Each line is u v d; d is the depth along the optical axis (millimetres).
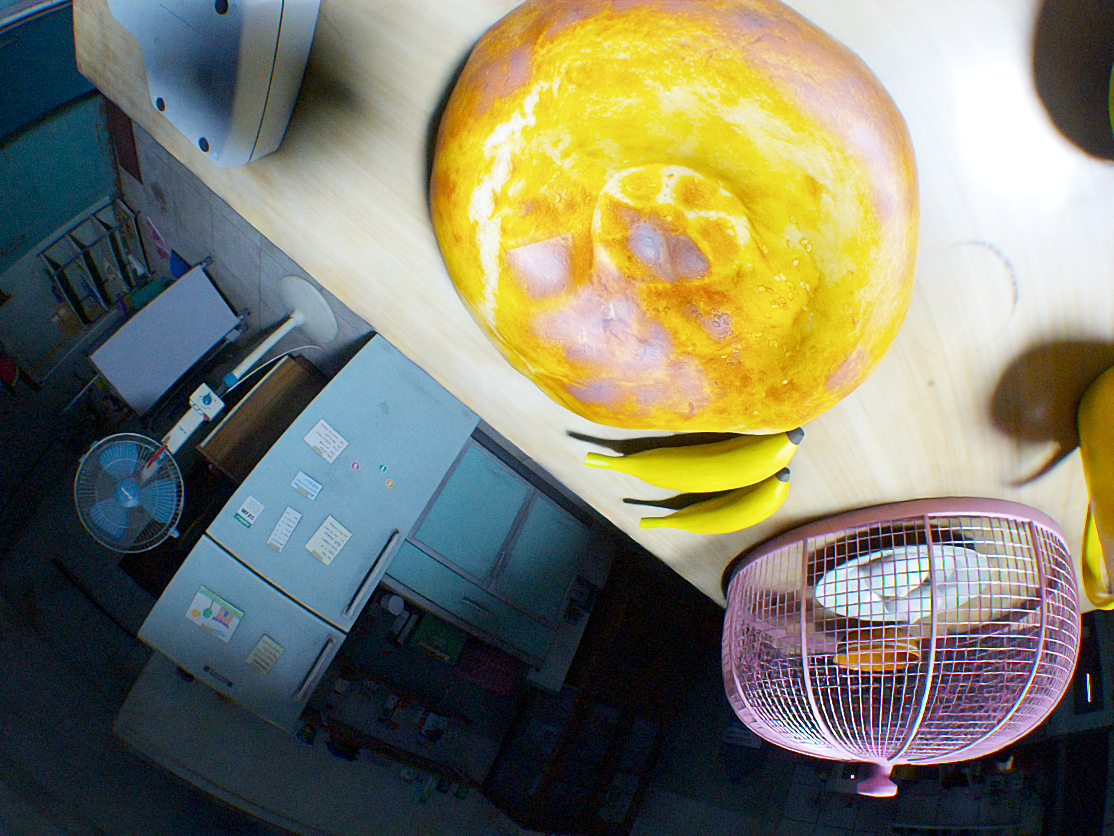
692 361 183
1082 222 54
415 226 220
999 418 133
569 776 1554
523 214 146
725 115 91
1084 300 69
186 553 3012
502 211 144
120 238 1814
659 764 1992
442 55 136
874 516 219
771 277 137
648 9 75
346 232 243
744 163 103
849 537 258
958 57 54
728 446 227
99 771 1120
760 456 209
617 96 99
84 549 2300
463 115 117
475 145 122
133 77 173
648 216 154
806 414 158
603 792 1433
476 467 1690
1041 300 86
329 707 1276
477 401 328
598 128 113
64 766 882
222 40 107
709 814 1496
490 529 1628
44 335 1537
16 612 1566
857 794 889
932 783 772
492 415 334
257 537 1009
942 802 670
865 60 76
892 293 104
